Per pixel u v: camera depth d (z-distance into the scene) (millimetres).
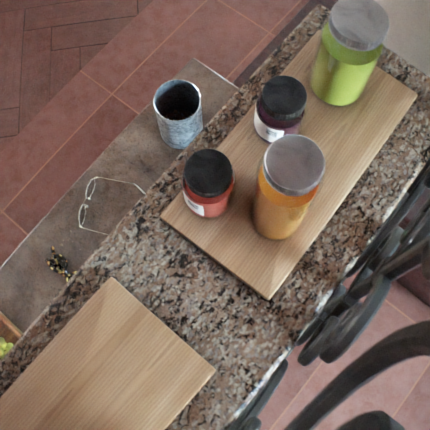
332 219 762
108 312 711
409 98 799
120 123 2042
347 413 1731
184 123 1212
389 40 1170
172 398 679
